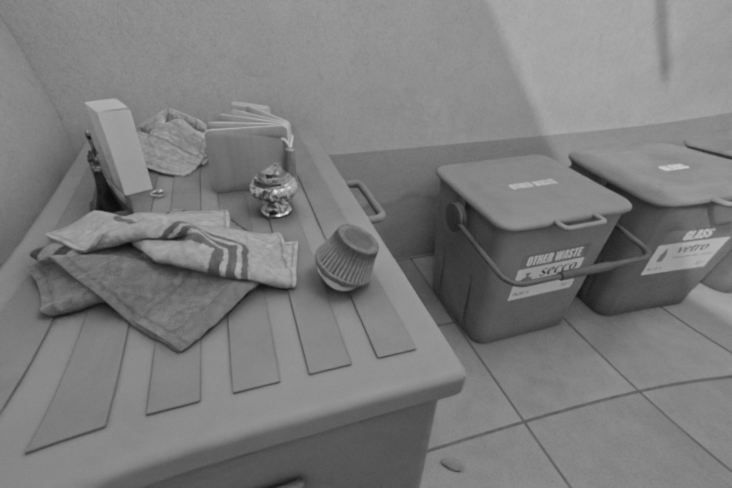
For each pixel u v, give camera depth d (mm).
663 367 1146
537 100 1316
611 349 1185
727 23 1386
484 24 1132
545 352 1163
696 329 1274
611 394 1062
